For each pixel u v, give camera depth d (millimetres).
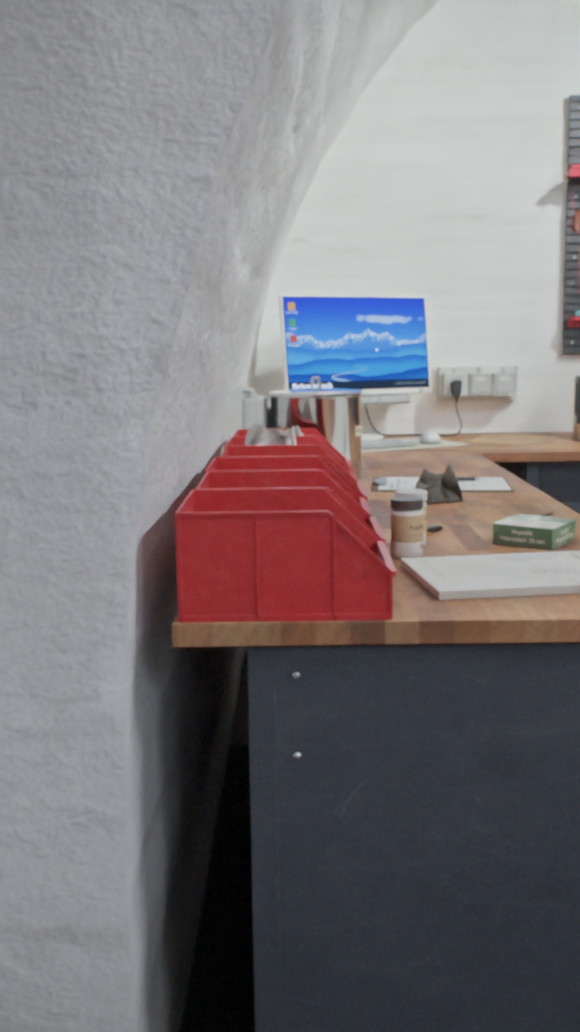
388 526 1855
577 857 1296
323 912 1308
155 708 1478
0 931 1259
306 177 3005
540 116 3601
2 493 1171
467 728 1268
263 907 1306
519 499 2153
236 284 1850
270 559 1218
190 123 1141
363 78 3077
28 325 1139
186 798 1865
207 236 1223
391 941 1315
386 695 1261
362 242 3671
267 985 1324
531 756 1274
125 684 1221
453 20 3552
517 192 3642
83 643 1198
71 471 1166
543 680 1258
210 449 2046
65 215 1119
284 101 1631
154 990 1511
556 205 3650
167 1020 1619
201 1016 1791
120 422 1165
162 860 1528
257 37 1155
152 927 1451
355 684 1259
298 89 1822
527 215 3655
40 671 1206
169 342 1169
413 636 1227
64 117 1105
